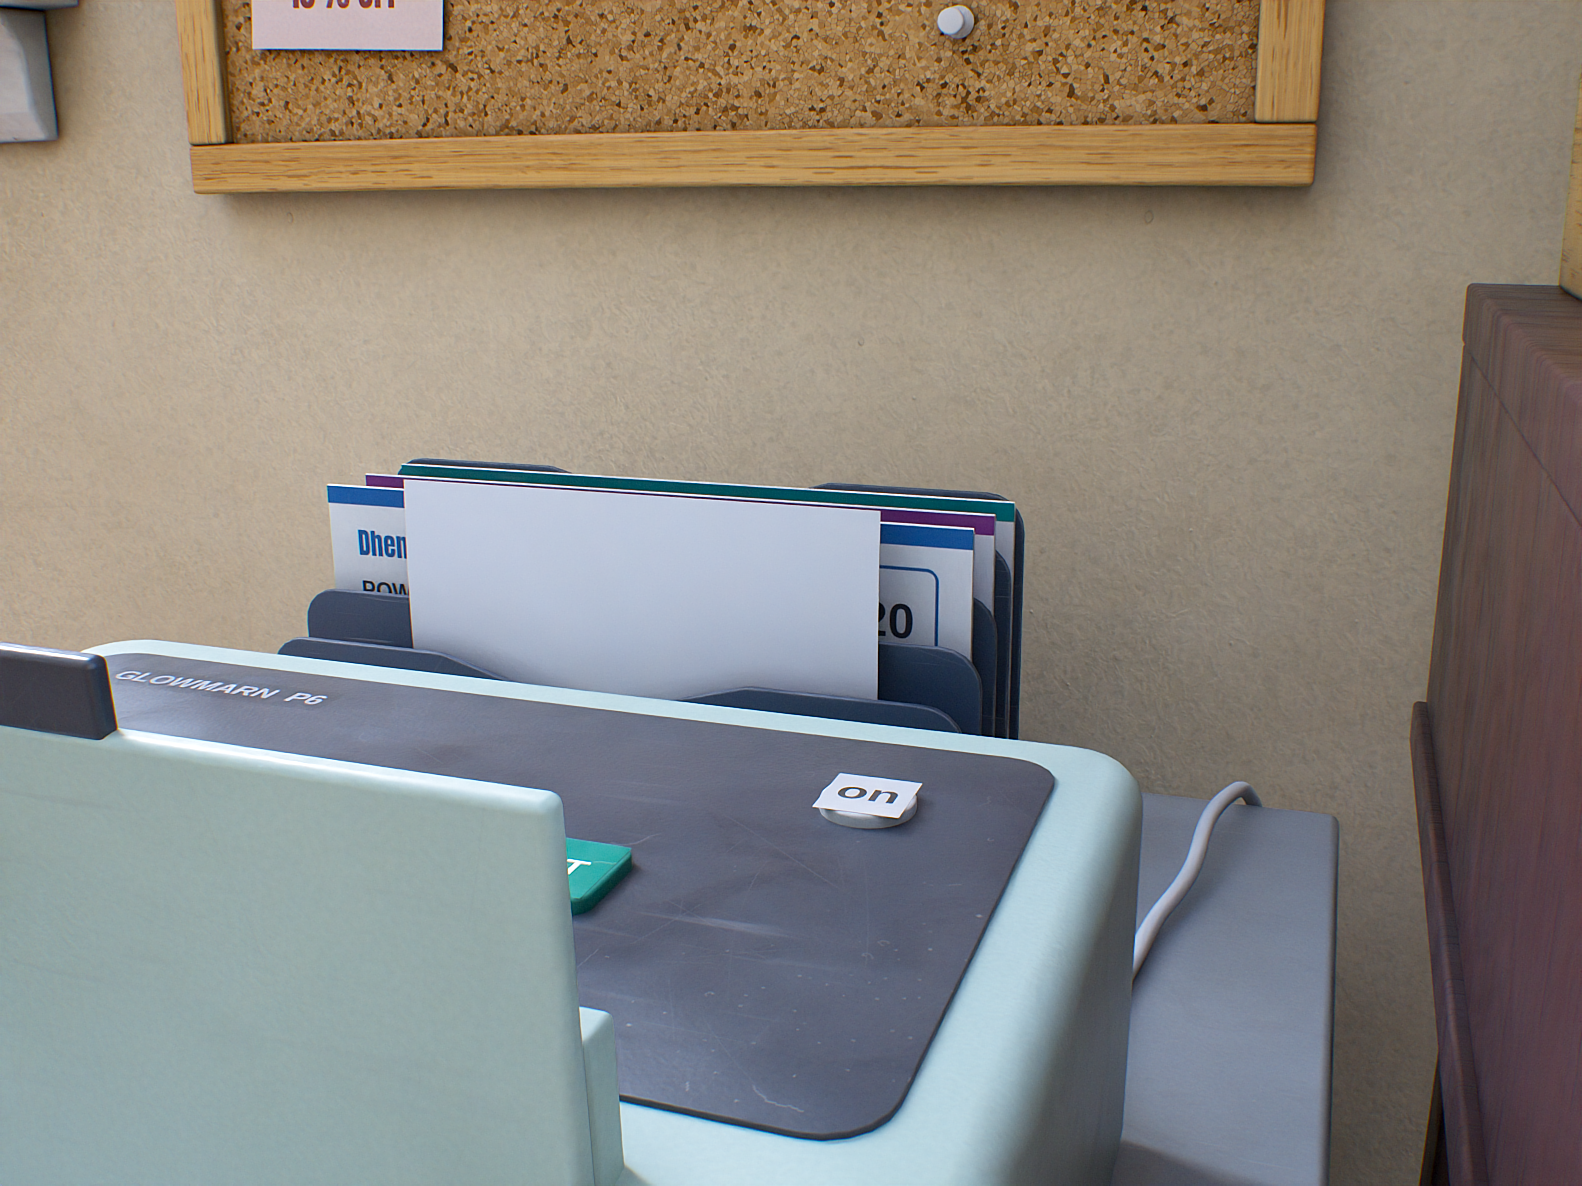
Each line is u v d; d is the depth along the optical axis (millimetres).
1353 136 493
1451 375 502
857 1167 170
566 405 617
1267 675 550
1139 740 572
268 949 166
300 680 333
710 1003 203
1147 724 570
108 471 708
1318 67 475
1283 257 510
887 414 572
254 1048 172
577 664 454
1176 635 557
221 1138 178
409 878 156
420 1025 161
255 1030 171
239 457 680
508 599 457
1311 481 526
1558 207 478
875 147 529
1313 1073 336
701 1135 176
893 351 565
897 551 431
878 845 249
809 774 279
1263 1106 324
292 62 604
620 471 617
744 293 579
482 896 153
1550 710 221
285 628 697
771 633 430
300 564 684
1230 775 564
